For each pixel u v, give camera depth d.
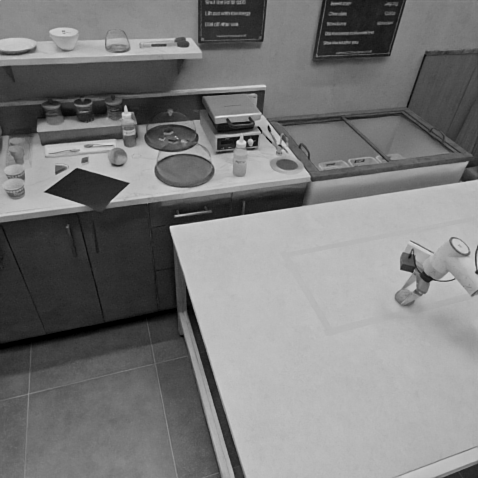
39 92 1.974
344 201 2.042
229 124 1.907
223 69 2.181
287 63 2.272
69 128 1.967
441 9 2.351
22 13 1.753
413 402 1.275
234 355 1.353
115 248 1.892
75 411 1.939
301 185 1.999
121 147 2.028
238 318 1.466
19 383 2.021
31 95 1.972
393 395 1.287
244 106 2.027
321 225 1.889
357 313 1.521
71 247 1.762
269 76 2.288
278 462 1.118
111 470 1.763
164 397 2.020
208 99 2.059
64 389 2.014
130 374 2.097
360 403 1.260
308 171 2.026
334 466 1.120
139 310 2.220
